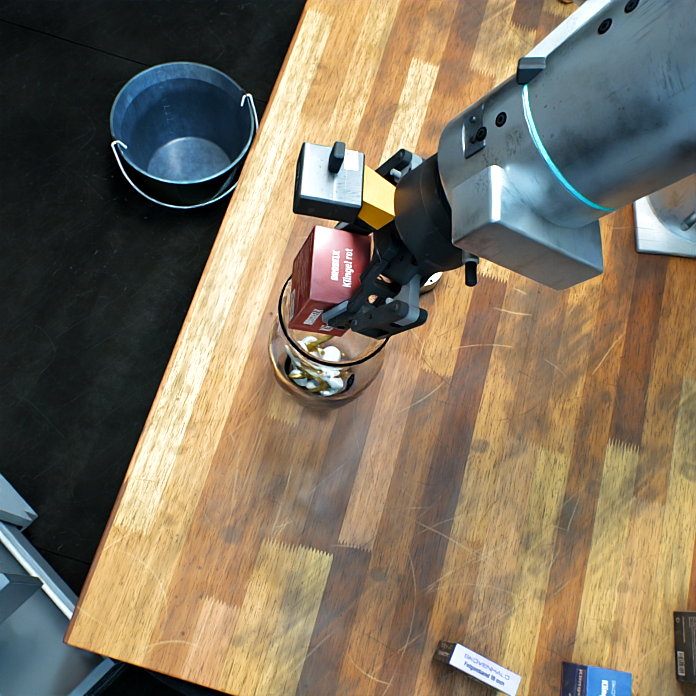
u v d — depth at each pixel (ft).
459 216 1.400
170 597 2.747
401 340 3.153
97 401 5.705
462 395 3.105
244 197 3.286
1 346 5.761
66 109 6.459
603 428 3.123
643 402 3.178
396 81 3.560
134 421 5.686
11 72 6.517
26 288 5.925
